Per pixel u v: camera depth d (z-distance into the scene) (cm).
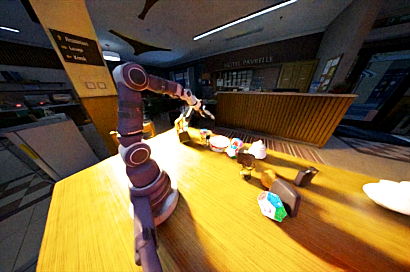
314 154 153.6
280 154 55.4
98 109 119.0
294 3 164.4
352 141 186.9
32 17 76.1
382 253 19.5
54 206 30.6
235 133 241.6
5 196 95.9
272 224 26.0
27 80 253.2
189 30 249.2
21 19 169.5
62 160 106.5
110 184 39.1
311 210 28.4
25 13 158.1
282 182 29.0
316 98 147.3
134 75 17.6
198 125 301.2
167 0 158.3
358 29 136.9
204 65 470.9
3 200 91.9
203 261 20.4
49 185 109.4
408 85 189.5
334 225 24.7
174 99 417.4
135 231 17.5
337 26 185.3
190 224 26.9
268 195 28.0
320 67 222.6
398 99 202.5
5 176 121.5
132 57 423.5
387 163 127.1
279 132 197.2
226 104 247.8
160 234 24.8
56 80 295.4
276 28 239.5
